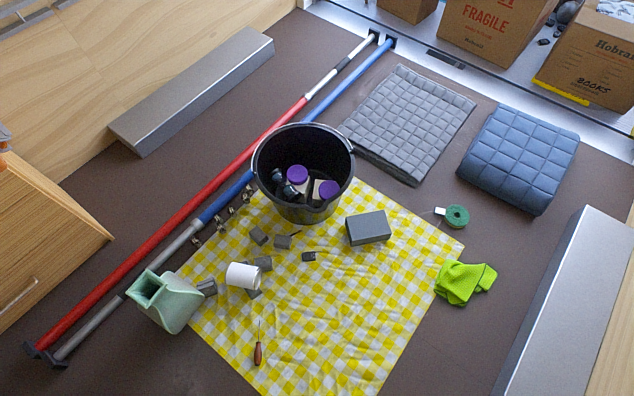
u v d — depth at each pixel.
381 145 1.555
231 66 1.707
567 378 1.028
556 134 1.473
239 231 1.370
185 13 1.534
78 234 1.175
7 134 0.910
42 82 1.226
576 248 1.233
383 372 1.122
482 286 1.249
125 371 1.124
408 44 1.947
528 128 1.491
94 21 1.255
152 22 1.434
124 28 1.355
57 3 1.123
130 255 1.267
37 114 1.270
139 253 1.270
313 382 1.108
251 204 1.431
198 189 1.469
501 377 1.088
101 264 1.303
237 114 1.682
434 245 1.342
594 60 1.586
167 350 1.155
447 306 1.229
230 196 1.399
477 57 1.893
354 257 1.317
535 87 1.780
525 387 1.016
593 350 1.066
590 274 1.186
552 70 1.726
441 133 1.598
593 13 1.551
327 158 1.418
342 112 1.689
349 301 1.235
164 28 1.492
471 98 1.738
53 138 1.364
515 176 1.371
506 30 1.705
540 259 1.316
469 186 1.479
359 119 1.624
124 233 1.367
